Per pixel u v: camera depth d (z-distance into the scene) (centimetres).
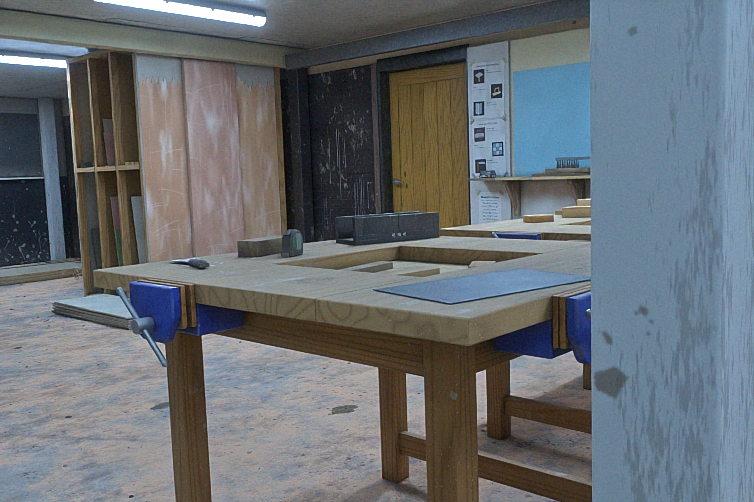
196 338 193.2
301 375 398.7
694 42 77.1
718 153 76.7
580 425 271.2
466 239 239.7
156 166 605.2
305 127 695.2
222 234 650.0
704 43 76.5
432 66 611.0
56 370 427.4
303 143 694.3
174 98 614.5
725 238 78.0
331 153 687.5
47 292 738.0
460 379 132.0
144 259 637.6
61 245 1031.1
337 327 152.4
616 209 84.7
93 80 643.7
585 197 521.0
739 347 83.2
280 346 165.4
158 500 248.9
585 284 140.4
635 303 84.3
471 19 534.2
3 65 729.4
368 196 661.6
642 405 84.9
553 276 150.1
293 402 351.6
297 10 531.8
